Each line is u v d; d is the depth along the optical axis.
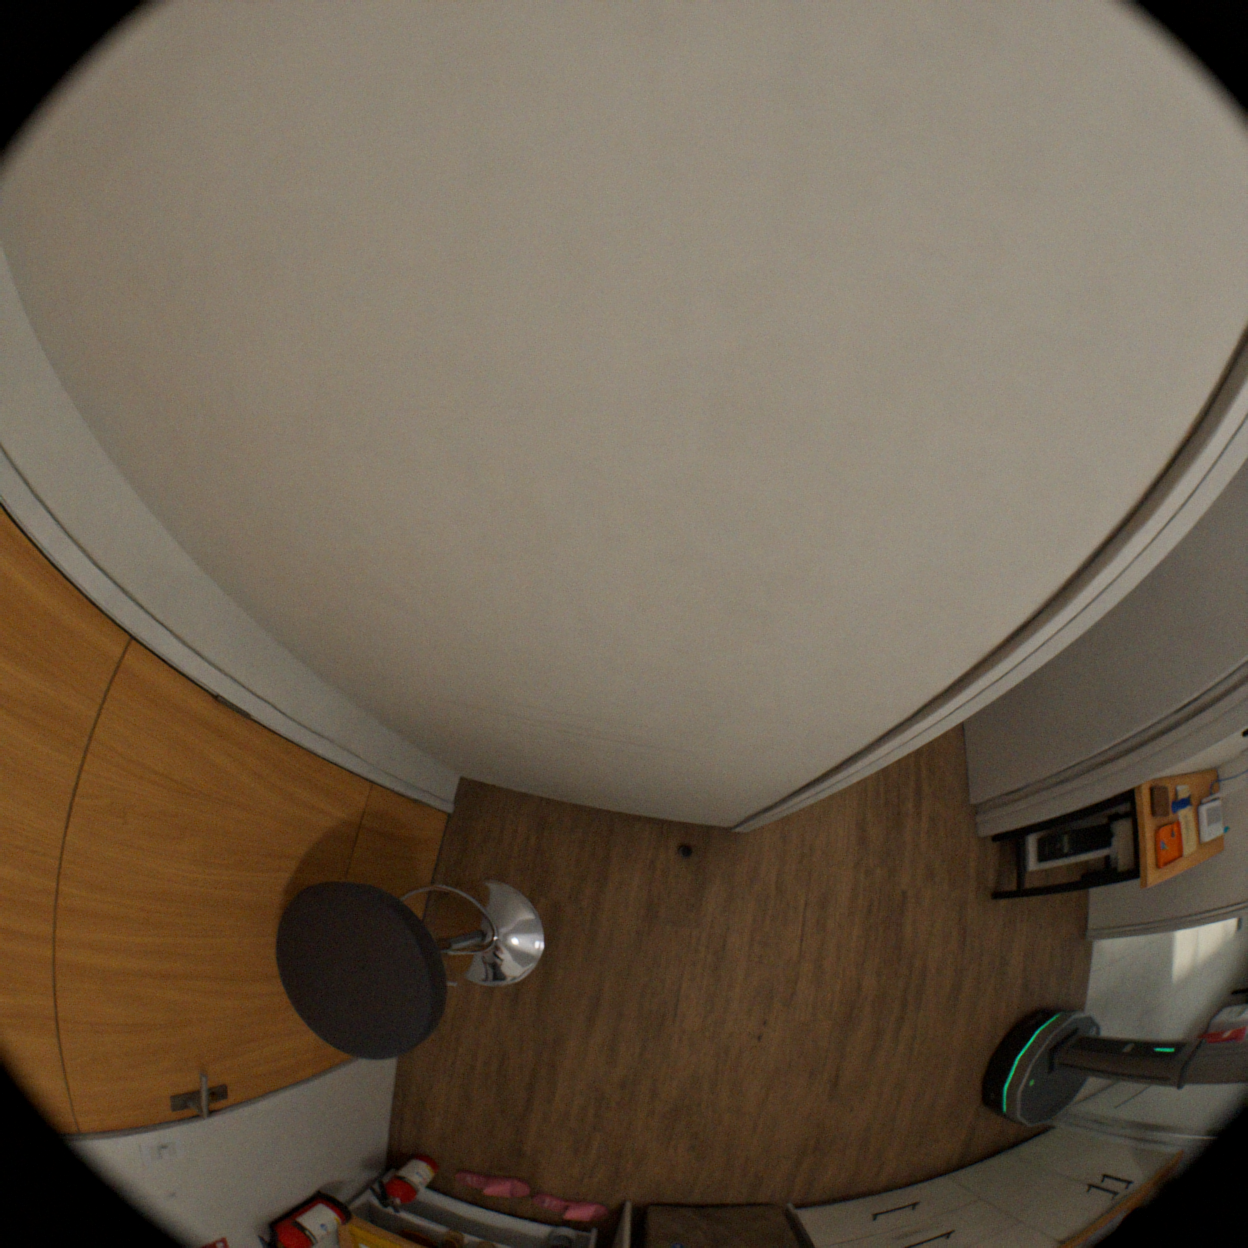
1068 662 1.031
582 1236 0.457
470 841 1.417
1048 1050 0.595
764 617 0.344
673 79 0.081
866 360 0.164
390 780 1.069
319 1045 0.590
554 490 0.268
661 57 0.073
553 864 1.386
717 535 0.278
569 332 0.180
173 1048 0.204
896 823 1.421
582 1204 0.584
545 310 0.171
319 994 0.474
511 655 0.488
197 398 0.215
